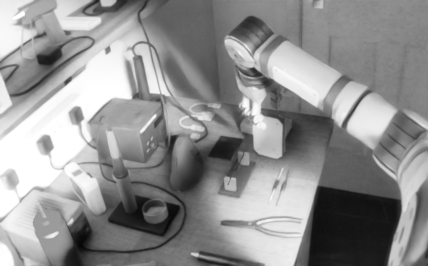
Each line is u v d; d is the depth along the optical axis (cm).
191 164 96.5
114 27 87.1
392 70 166.9
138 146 100.6
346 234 189.8
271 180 96.3
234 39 67.2
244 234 84.2
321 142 105.9
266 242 82.0
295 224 85.1
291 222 85.6
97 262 80.8
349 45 168.4
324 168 208.3
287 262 77.7
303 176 96.4
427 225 22.3
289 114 117.0
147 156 103.6
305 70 62.3
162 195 95.1
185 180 95.2
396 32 157.3
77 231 81.8
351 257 179.1
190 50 165.9
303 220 85.8
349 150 198.1
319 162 99.8
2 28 80.2
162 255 81.4
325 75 61.3
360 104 57.3
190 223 87.7
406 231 24.7
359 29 162.3
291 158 101.9
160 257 81.0
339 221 196.5
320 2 161.3
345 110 58.9
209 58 185.2
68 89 103.1
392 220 193.4
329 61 175.9
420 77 164.2
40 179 98.1
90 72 110.2
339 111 59.6
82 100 103.3
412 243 23.1
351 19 161.2
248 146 107.0
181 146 96.2
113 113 104.7
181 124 116.1
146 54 135.6
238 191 93.1
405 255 23.5
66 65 74.1
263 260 78.6
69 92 103.6
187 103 125.7
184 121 118.2
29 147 88.4
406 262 23.2
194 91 175.7
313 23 167.9
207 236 84.5
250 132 110.5
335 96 59.6
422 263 20.8
